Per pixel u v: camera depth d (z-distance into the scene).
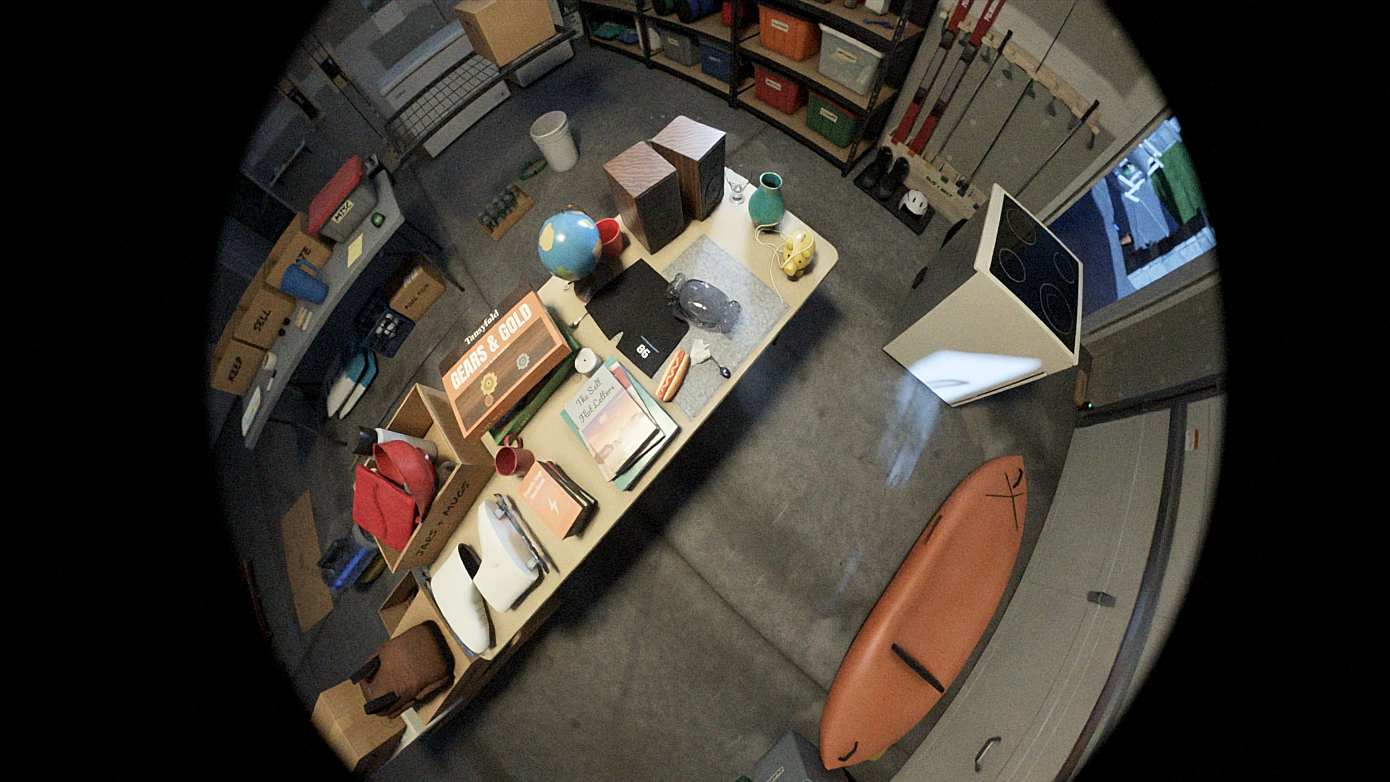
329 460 1.531
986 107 1.378
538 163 2.217
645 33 2.236
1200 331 0.797
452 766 1.005
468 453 0.750
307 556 1.304
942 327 1.235
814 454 1.568
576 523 0.737
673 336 0.950
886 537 1.437
